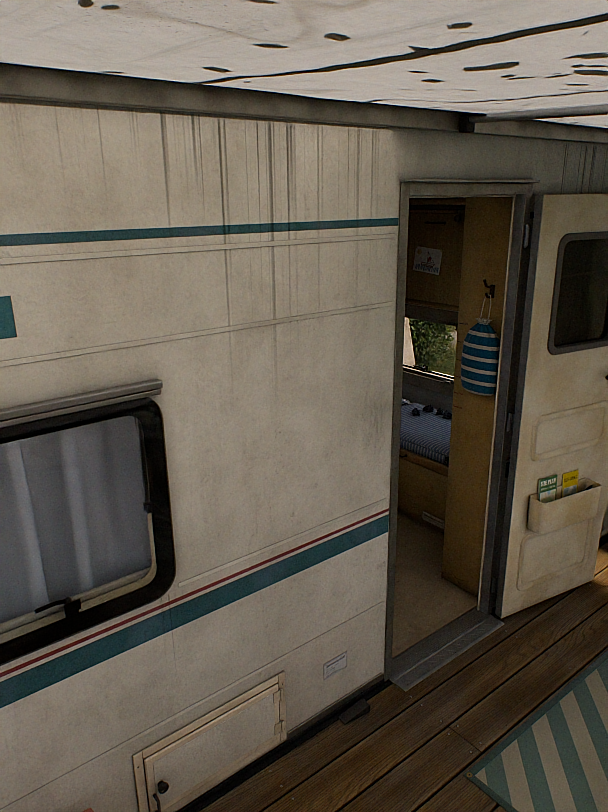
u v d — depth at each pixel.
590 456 2.775
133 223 1.405
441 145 1.947
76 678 1.593
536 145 2.243
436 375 4.220
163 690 1.777
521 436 2.520
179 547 1.694
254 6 0.664
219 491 1.733
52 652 1.533
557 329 2.628
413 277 3.974
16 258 1.271
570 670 2.494
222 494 1.742
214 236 1.537
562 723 2.240
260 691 2.016
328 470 1.979
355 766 2.086
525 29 0.687
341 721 2.266
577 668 2.504
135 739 1.754
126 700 1.706
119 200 1.373
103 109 1.308
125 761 1.754
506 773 2.049
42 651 1.516
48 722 1.573
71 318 1.370
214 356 1.619
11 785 1.550
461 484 2.887
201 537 1.732
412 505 3.659
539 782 2.016
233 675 1.935
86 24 0.777
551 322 2.413
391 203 1.875
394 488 2.197
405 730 2.224
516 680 2.446
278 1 0.639
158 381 1.510
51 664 1.539
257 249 1.622
